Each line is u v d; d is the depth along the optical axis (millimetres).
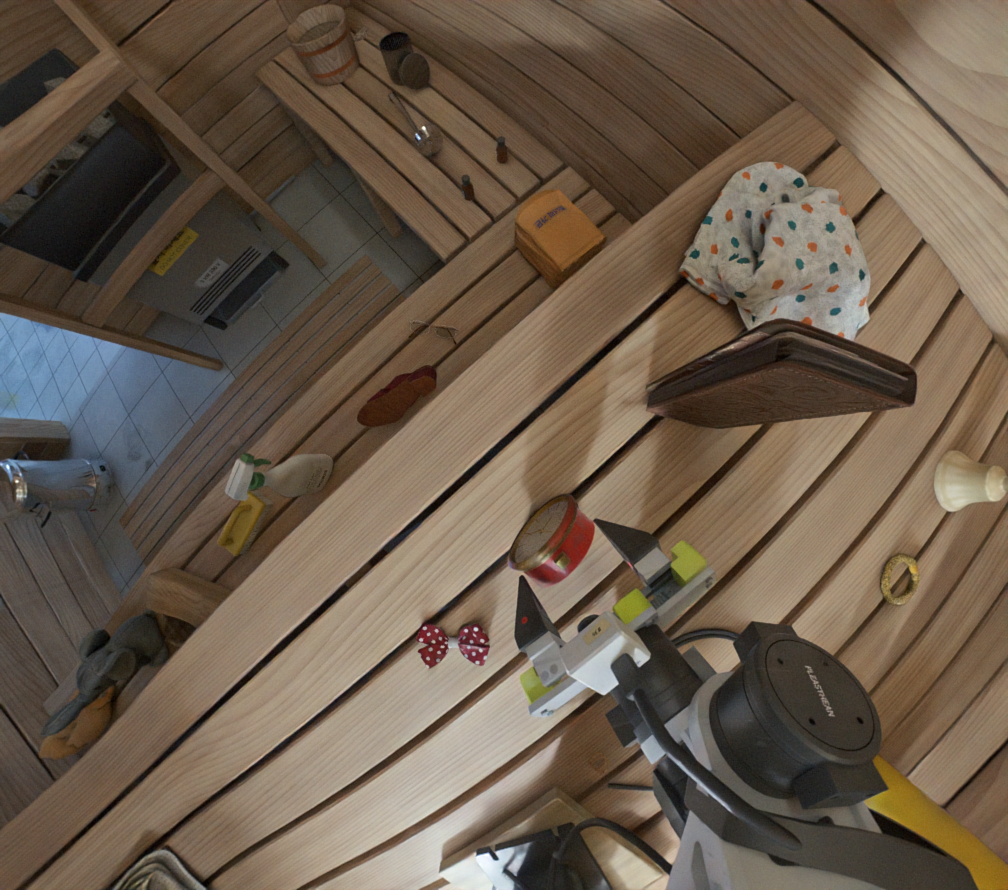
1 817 648
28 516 896
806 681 112
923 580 326
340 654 329
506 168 817
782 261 271
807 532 331
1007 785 301
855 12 247
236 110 912
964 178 270
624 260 343
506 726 325
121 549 1233
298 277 1273
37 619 872
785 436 335
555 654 214
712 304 341
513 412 338
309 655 330
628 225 808
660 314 341
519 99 756
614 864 299
